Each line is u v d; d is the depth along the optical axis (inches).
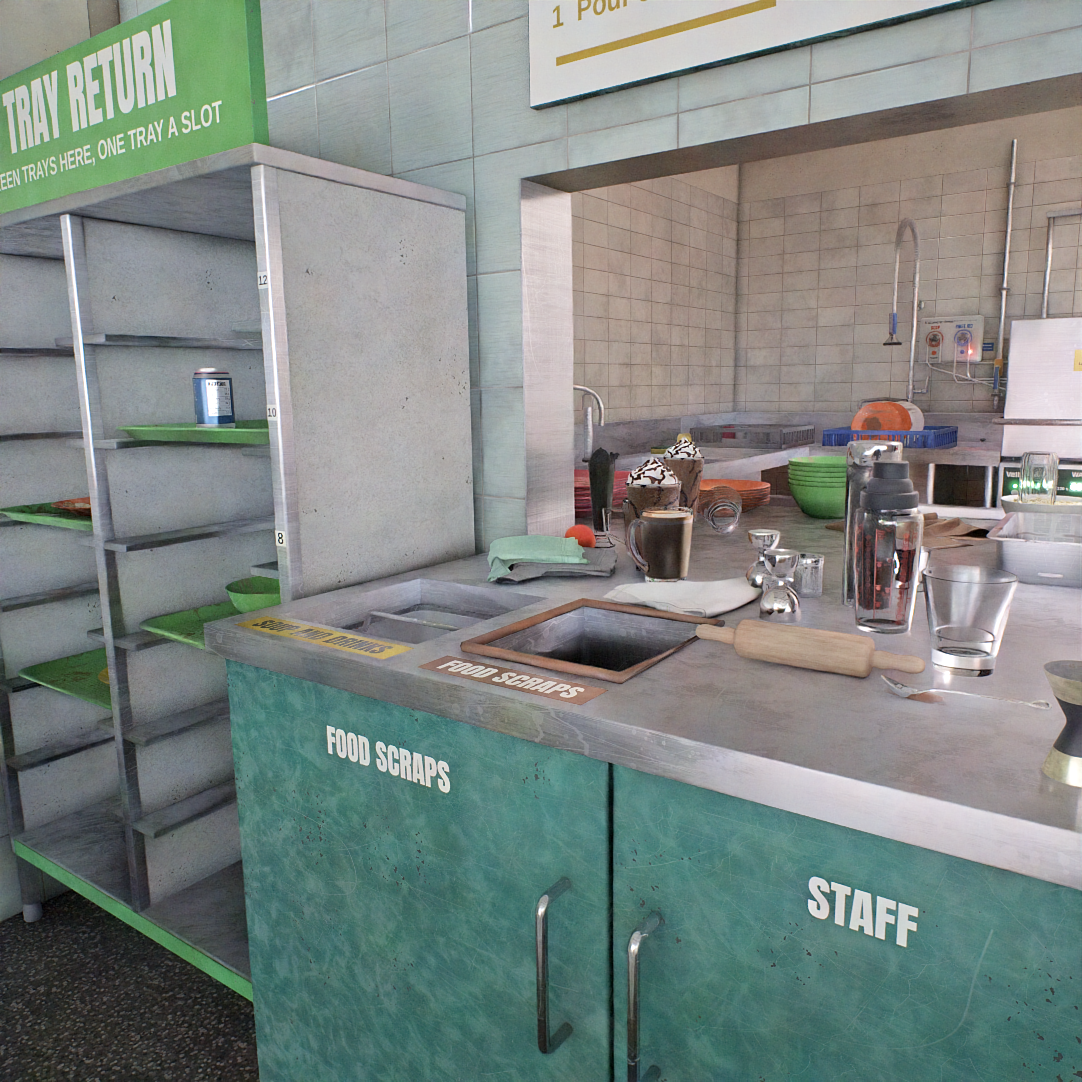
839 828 27.09
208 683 69.97
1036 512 59.98
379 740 39.06
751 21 47.73
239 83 46.59
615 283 155.97
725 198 188.92
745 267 195.57
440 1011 39.37
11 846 80.39
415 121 63.38
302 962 45.14
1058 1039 24.27
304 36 68.57
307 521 50.90
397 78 63.77
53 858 74.67
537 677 35.36
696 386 185.41
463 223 59.49
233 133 47.46
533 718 32.71
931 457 152.39
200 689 69.42
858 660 34.01
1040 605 45.38
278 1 69.66
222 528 67.01
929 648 38.39
